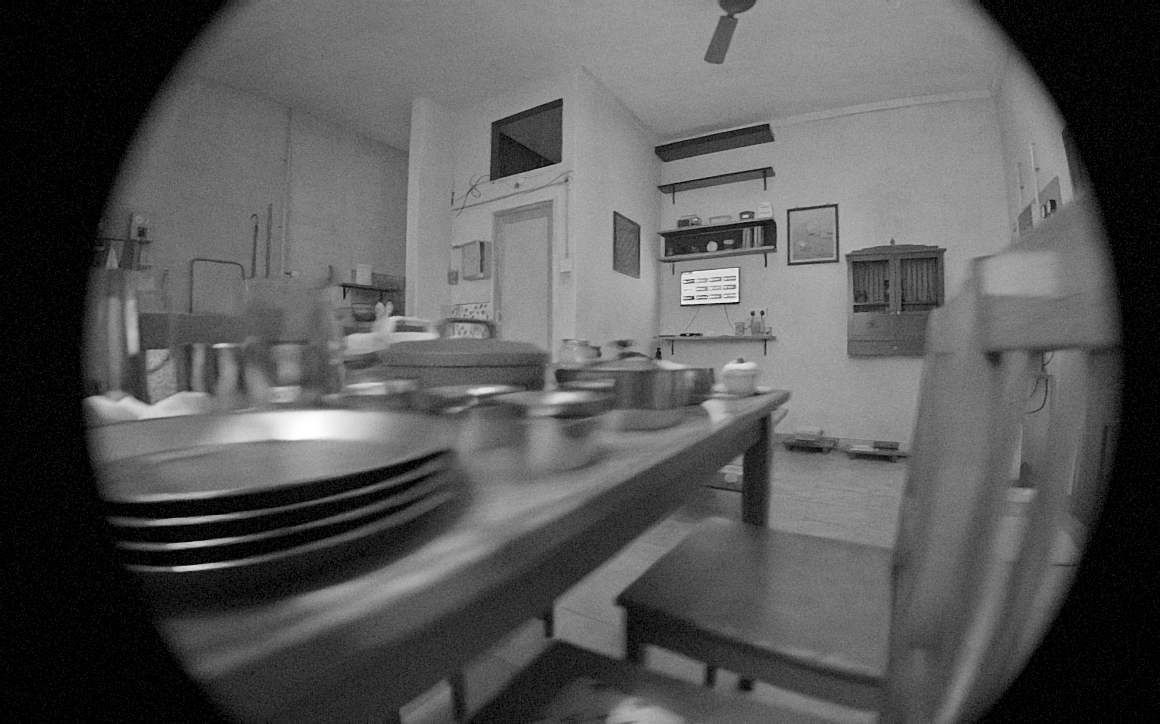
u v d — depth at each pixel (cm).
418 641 22.8
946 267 338.4
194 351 59.3
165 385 158.6
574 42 298.0
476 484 29.6
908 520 70.0
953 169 331.9
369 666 20.2
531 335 358.8
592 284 349.9
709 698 47.1
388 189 454.0
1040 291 21.9
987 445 33.8
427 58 310.0
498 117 365.5
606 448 40.8
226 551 13.5
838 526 208.9
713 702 46.4
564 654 55.3
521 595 30.2
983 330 32.8
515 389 44.1
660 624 67.2
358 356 59.6
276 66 298.7
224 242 324.7
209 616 12.7
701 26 278.5
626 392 48.7
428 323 88.0
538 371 61.1
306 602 14.5
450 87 350.8
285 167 362.6
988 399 33.8
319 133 386.4
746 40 290.4
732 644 59.4
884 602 64.8
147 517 12.3
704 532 95.6
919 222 347.3
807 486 275.3
